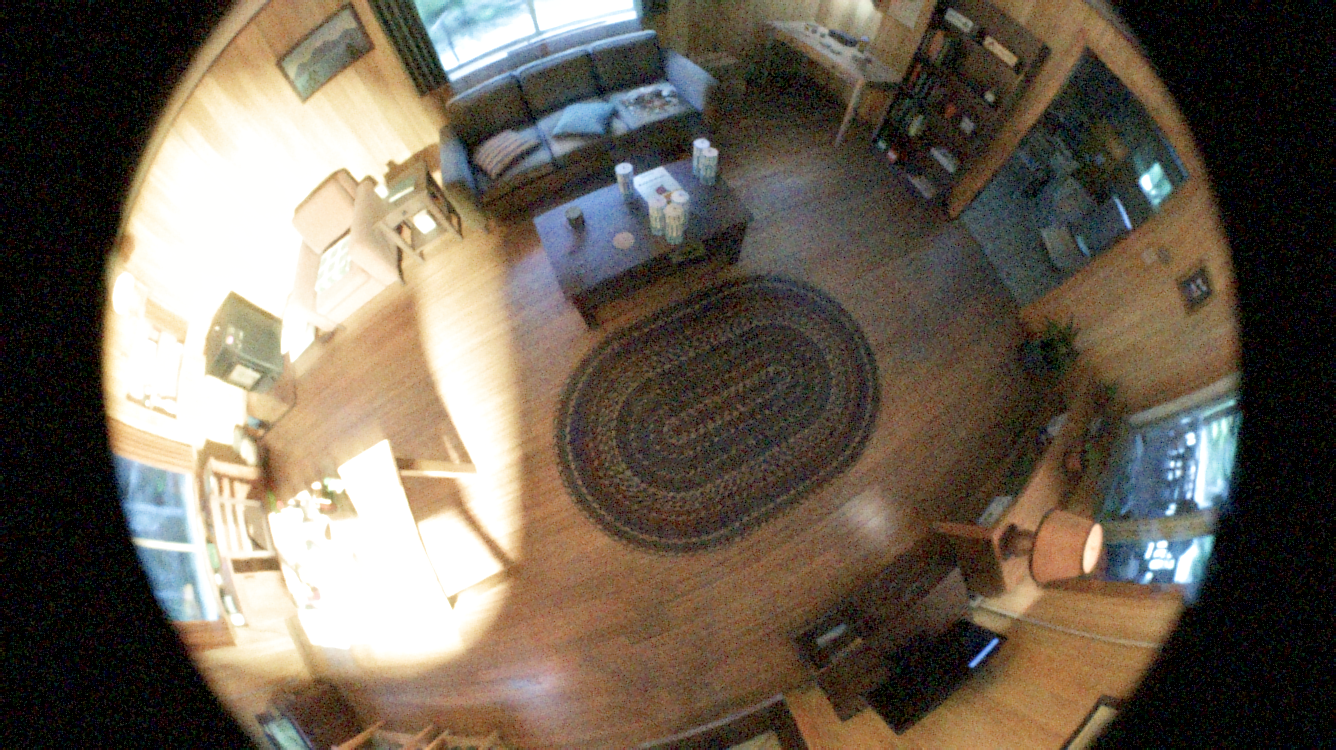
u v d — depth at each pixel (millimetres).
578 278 1538
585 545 1585
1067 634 414
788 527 1598
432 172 2126
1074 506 970
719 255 1914
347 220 1671
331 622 727
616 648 1407
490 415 1787
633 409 1786
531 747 1122
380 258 1713
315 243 1593
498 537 1589
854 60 1804
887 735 646
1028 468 1412
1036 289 2028
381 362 1892
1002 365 1824
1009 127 1255
